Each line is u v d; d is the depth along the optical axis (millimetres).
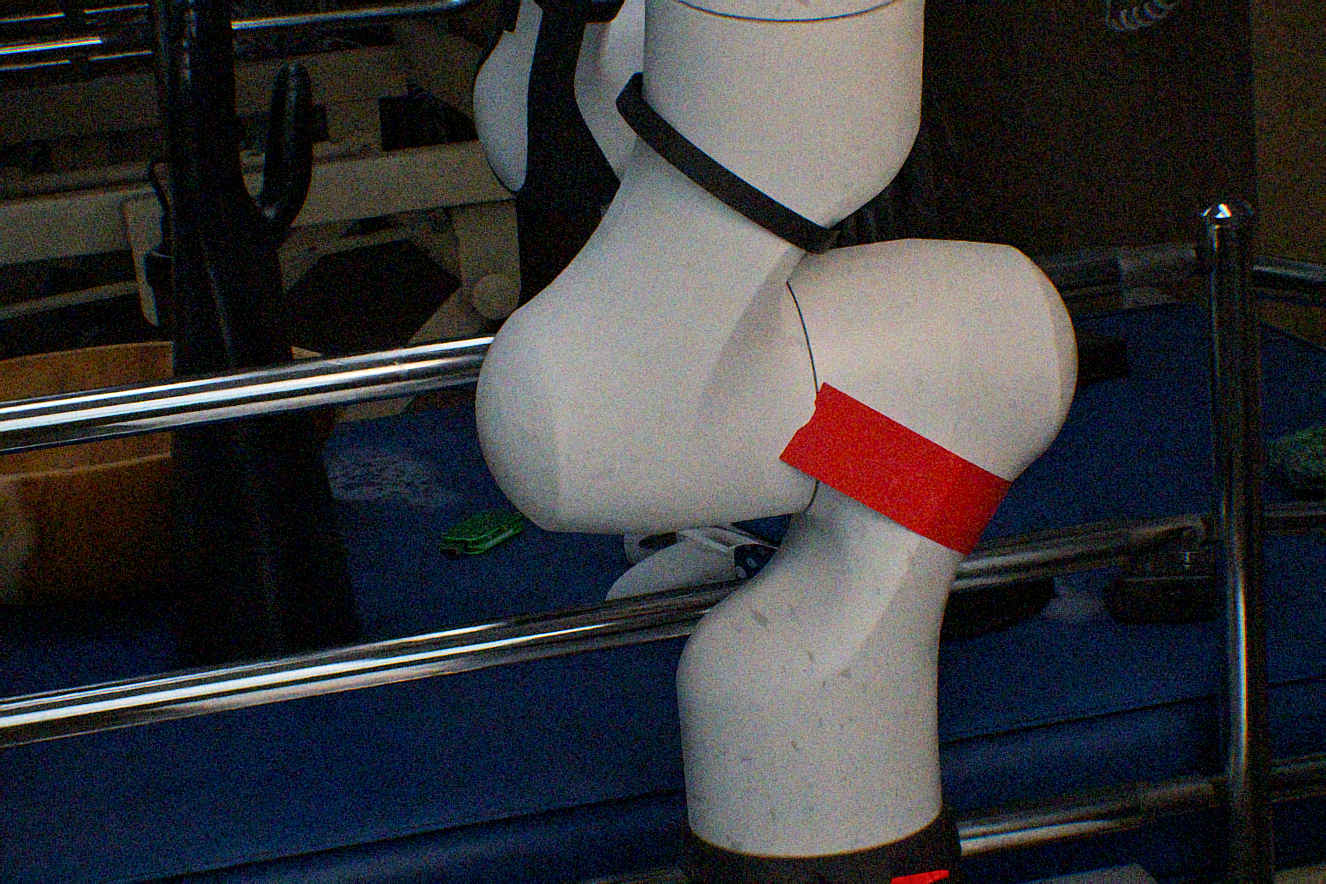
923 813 1484
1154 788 1799
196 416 1618
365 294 6704
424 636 1677
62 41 3474
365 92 4487
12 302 6929
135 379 2376
